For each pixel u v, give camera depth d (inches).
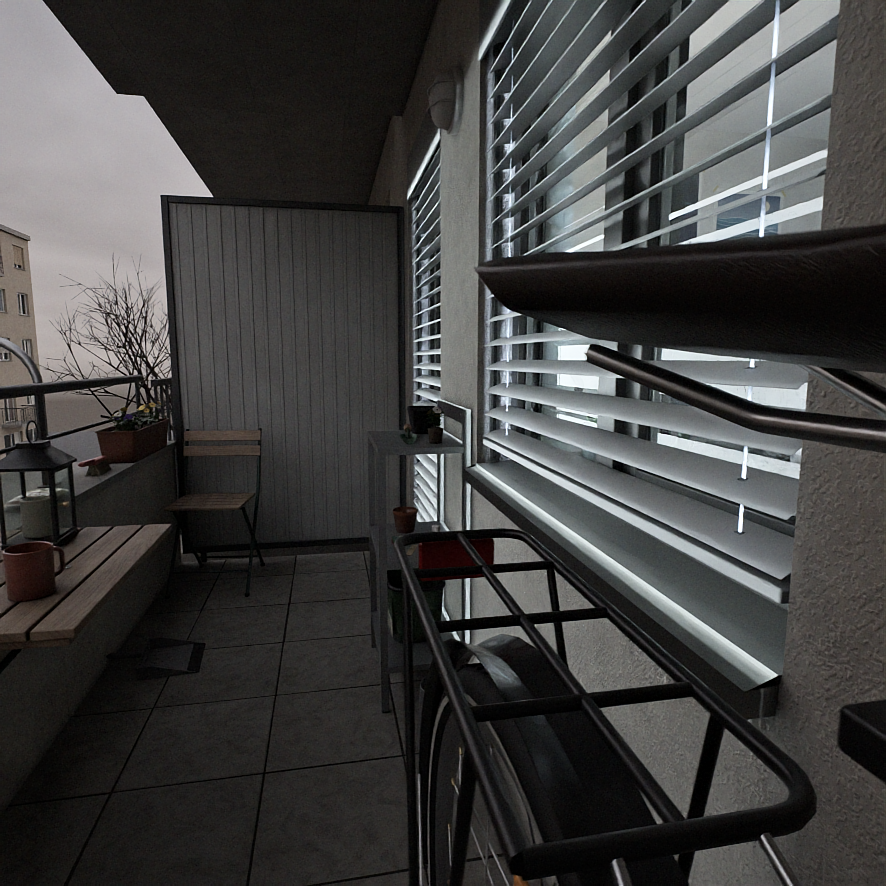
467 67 73.54
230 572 118.81
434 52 94.04
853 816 21.34
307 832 58.81
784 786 24.59
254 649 95.75
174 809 61.75
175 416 130.77
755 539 28.78
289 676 87.62
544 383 74.57
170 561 127.16
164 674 87.34
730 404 5.99
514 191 70.58
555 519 48.59
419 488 132.86
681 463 34.35
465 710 11.57
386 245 134.86
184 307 128.54
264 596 117.16
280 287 131.74
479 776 9.90
